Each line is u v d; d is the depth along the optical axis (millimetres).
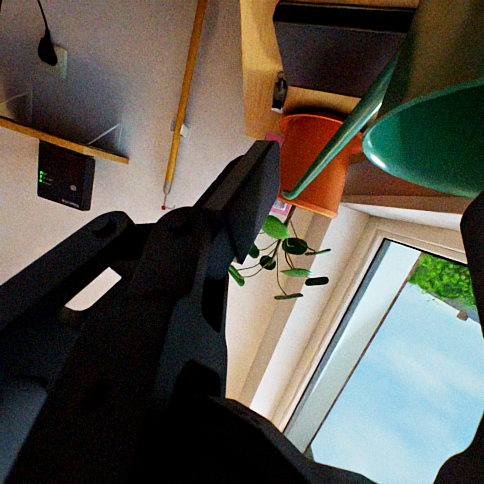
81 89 657
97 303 57
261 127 491
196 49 582
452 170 100
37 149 708
